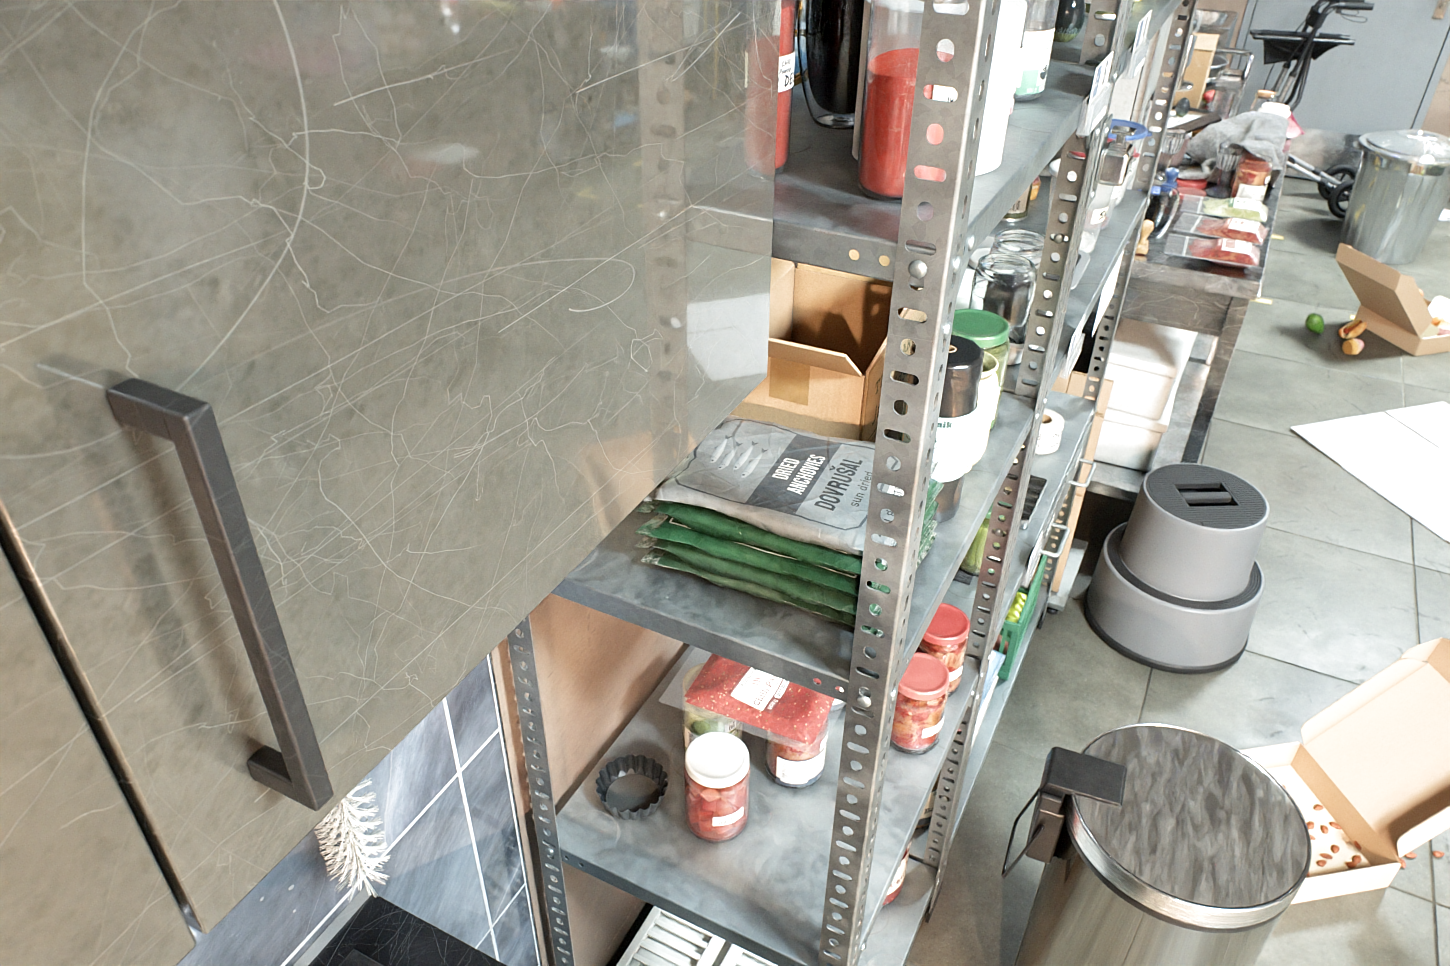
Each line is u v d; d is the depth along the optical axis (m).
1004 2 0.788
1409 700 2.176
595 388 0.557
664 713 1.548
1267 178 2.758
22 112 0.263
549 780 1.274
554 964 1.587
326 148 0.352
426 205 0.403
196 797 0.379
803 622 1.008
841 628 1.002
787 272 1.348
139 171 0.295
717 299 0.665
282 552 0.385
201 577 0.354
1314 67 5.440
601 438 0.578
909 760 1.479
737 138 0.628
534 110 0.447
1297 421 3.573
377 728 0.466
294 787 0.387
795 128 0.927
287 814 0.427
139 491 0.323
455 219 0.420
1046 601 2.638
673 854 1.347
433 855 1.167
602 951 1.757
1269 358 3.959
